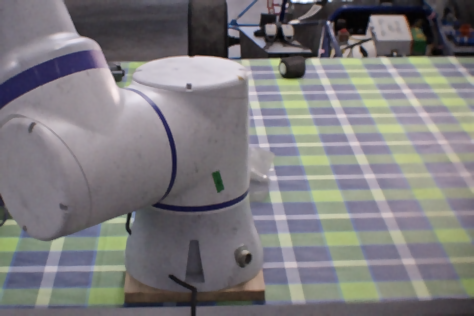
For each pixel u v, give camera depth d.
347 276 1.495
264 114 2.215
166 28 6.808
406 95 2.321
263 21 4.637
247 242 1.455
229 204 1.423
